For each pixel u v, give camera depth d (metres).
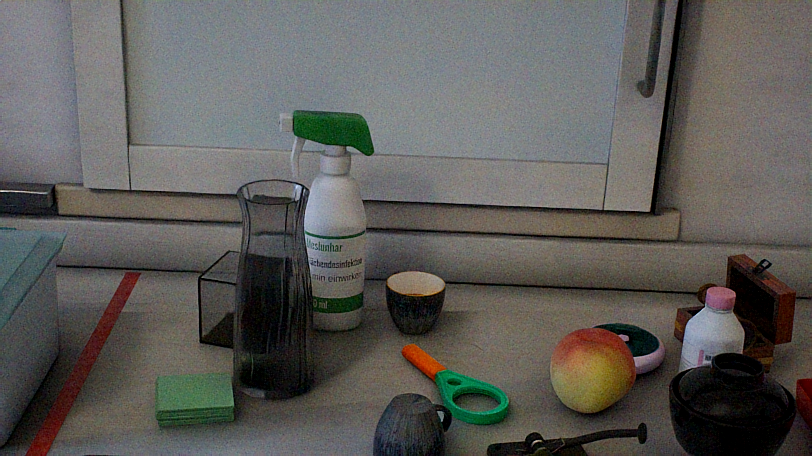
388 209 1.395
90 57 1.317
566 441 1.072
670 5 1.278
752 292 1.287
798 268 1.402
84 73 1.324
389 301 1.279
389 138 1.355
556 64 1.316
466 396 1.176
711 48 1.322
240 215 1.403
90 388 1.164
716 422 1.003
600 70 1.318
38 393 1.151
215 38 1.314
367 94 1.335
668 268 1.406
